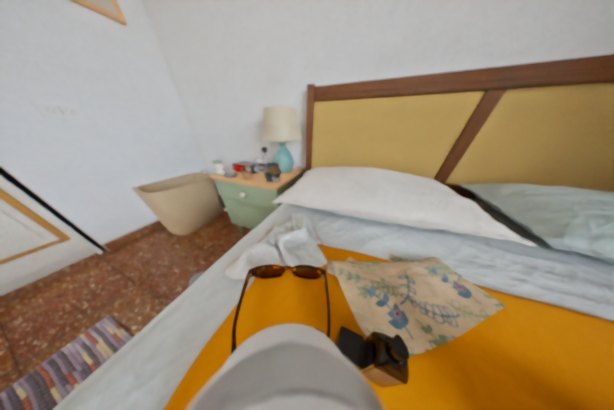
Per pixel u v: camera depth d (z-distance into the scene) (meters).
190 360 0.181
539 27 0.415
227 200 0.865
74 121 0.693
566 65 0.402
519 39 0.437
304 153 0.907
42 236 0.690
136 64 0.832
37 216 0.665
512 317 0.220
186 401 0.150
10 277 0.642
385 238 0.386
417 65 0.540
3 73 0.541
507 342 0.195
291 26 0.617
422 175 0.685
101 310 0.609
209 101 0.972
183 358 0.183
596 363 0.177
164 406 0.151
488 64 0.480
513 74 0.442
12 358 0.480
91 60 0.700
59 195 0.699
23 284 0.701
